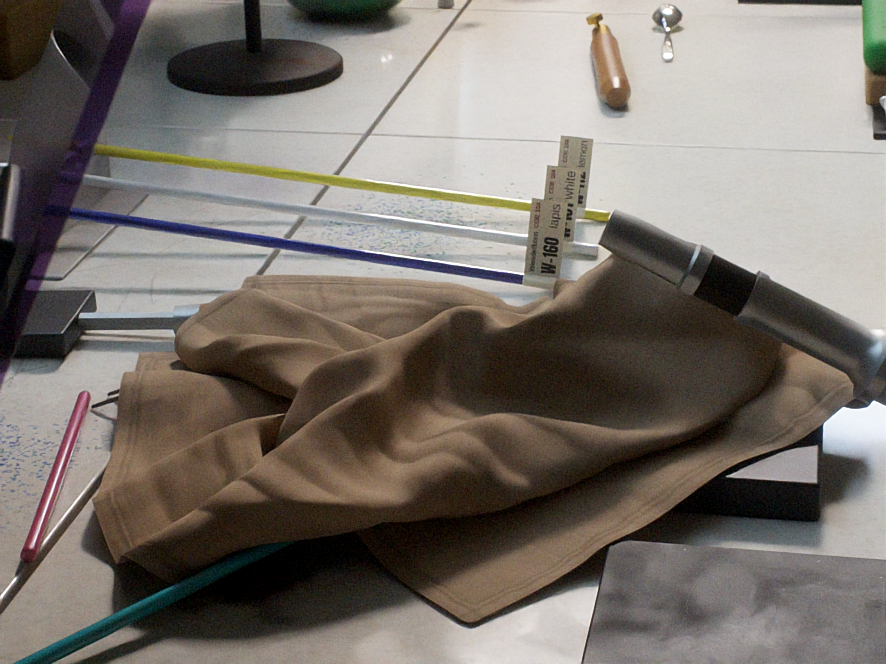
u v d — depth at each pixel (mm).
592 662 577
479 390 711
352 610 622
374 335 782
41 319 823
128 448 728
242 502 629
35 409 768
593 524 656
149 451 725
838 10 1350
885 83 1113
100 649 604
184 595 618
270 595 631
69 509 690
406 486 648
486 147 1075
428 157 1060
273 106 1157
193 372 758
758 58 1237
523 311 809
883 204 975
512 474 665
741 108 1135
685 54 1250
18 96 1185
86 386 787
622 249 549
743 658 578
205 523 626
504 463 666
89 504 693
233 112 1146
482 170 1037
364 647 602
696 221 957
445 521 662
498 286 881
